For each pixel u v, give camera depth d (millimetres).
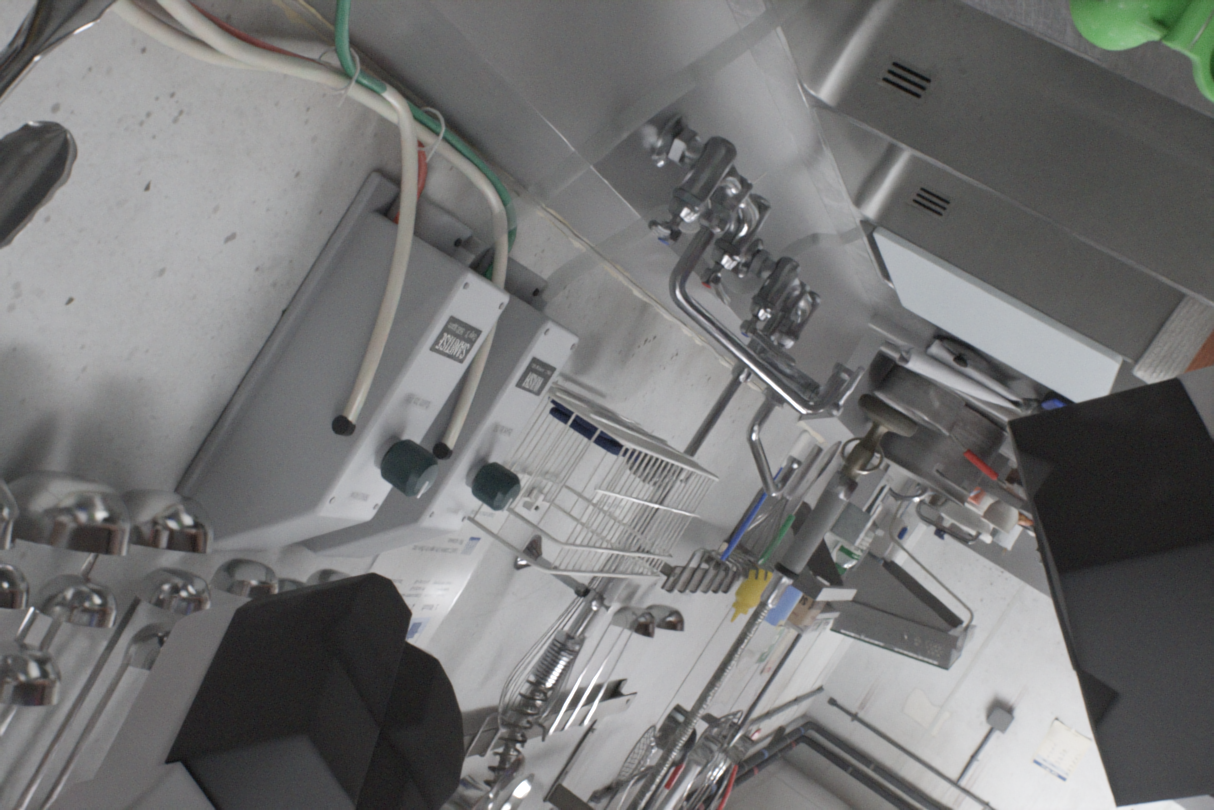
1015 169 1399
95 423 985
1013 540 7428
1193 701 70
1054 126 1393
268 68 877
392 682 89
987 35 1427
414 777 92
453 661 1965
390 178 1133
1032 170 1394
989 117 1414
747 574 2636
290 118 980
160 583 1077
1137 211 1357
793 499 3594
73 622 963
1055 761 7359
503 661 2176
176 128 888
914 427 1691
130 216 897
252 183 984
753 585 3445
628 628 2478
